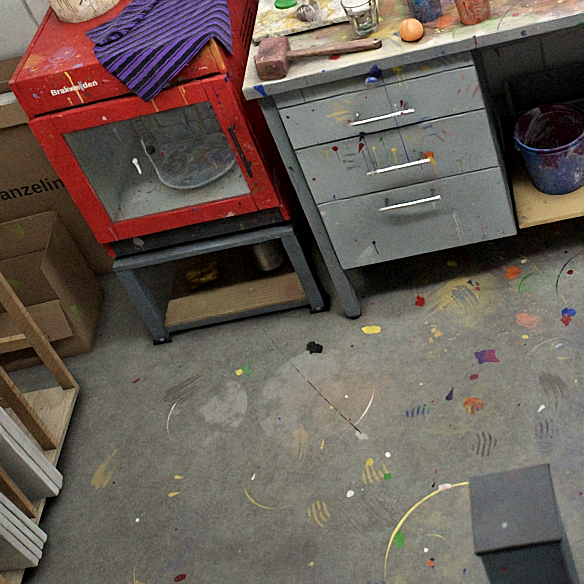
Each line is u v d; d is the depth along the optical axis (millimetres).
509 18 2405
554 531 467
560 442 2486
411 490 2482
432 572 2297
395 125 2562
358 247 2810
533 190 2944
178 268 3293
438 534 2369
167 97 2578
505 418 2583
